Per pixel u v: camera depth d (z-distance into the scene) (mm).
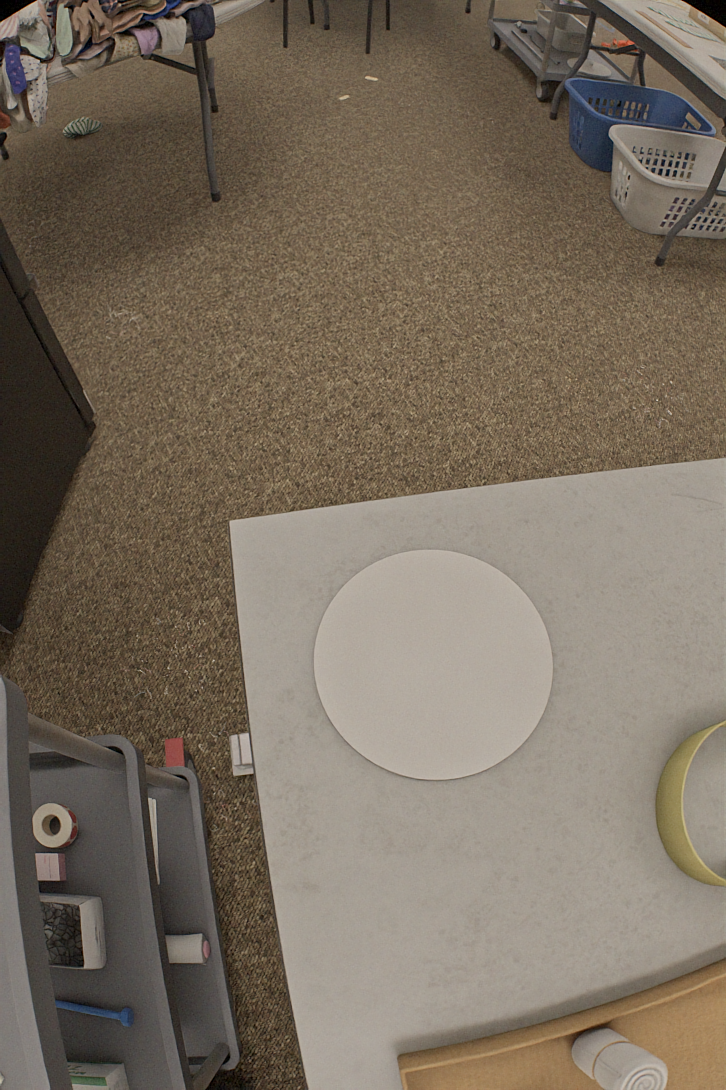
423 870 490
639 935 462
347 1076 415
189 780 1048
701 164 1956
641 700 550
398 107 2275
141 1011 643
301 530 616
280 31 2710
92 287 1788
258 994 1044
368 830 504
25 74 1059
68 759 774
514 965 456
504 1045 399
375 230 1891
